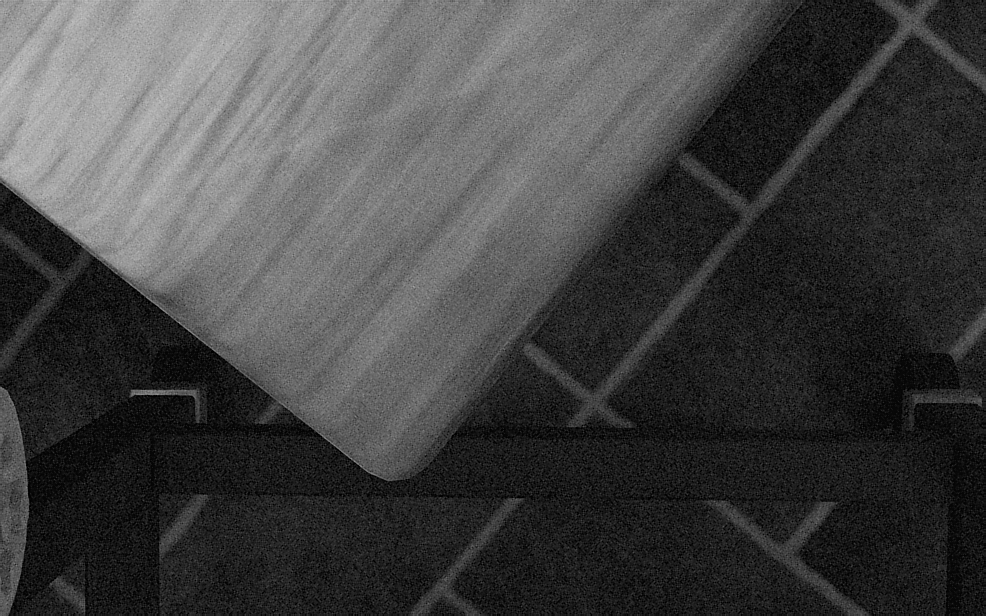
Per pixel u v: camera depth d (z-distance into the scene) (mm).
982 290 1108
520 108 362
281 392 369
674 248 1112
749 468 913
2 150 366
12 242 1124
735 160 1107
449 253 364
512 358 372
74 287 1125
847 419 1116
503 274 364
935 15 1098
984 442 892
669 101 361
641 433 923
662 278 1114
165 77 364
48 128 365
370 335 366
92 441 880
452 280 365
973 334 1110
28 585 712
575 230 364
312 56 362
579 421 1121
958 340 1111
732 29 360
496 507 1126
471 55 361
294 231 365
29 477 788
